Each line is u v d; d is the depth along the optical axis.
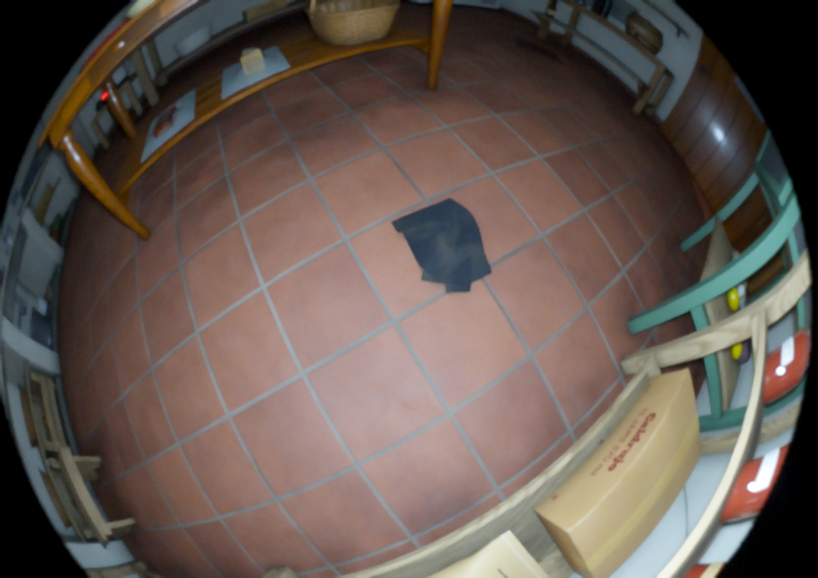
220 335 0.571
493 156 0.720
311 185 0.672
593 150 0.778
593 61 1.138
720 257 0.362
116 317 0.561
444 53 0.901
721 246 0.376
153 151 0.461
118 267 0.602
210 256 0.617
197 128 0.758
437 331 0.593
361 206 0.658
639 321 0.559
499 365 0.580
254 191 0.667
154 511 0.414
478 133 0.743
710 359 0.324
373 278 0.615
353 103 0.764
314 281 0.609
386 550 0.468
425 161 0.701
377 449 0.531
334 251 0.628
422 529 0.486
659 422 0.294
